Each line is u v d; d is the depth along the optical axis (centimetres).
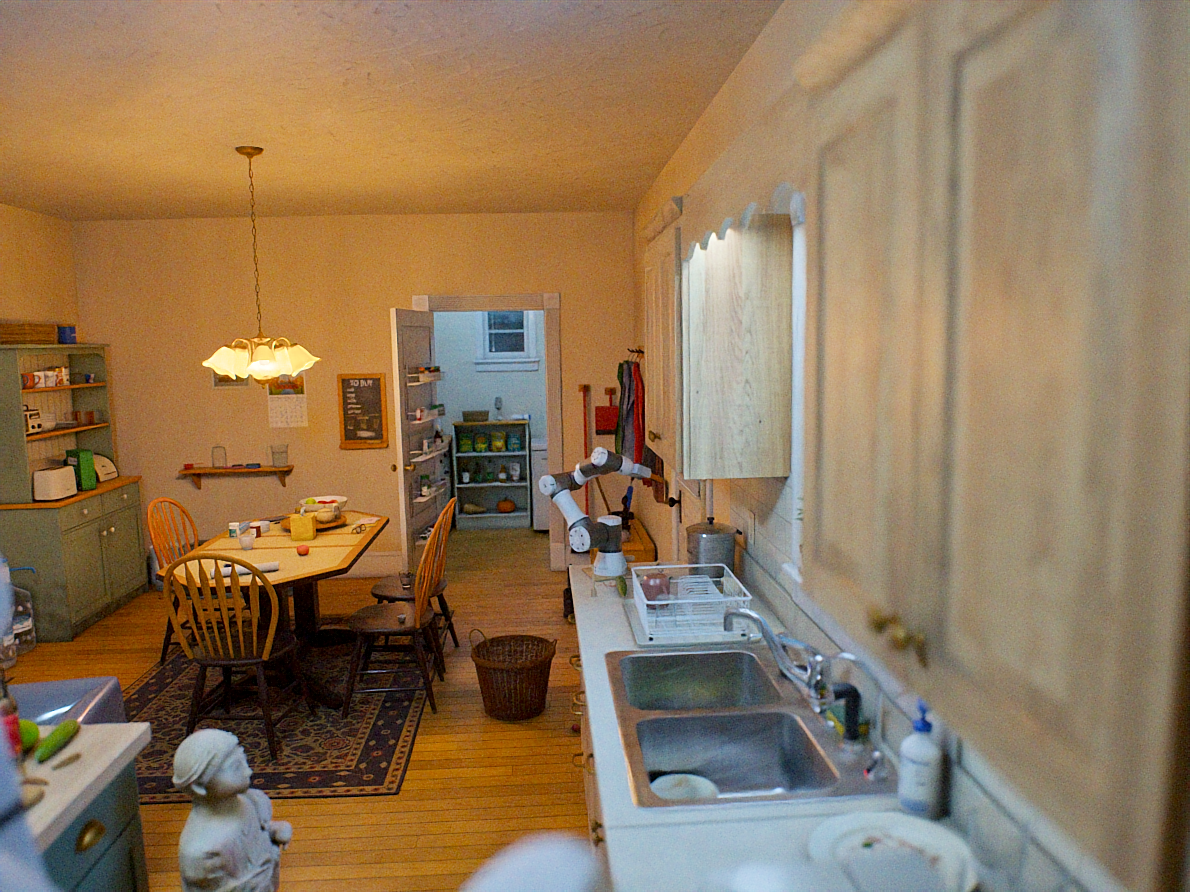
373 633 408.0
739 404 249.9
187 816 324.5
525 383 845.6
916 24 86.7
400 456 571.5
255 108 343.9
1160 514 54.2
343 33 263.9
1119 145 57.5
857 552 108.7
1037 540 68.5
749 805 158.2
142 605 599.3
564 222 643.6
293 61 288.5
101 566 566.2
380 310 642.4
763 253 244.9
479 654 423.5
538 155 445.6
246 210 596.6
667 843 146.9
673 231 246.4
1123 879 58.1
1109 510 60.2
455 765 363.5
